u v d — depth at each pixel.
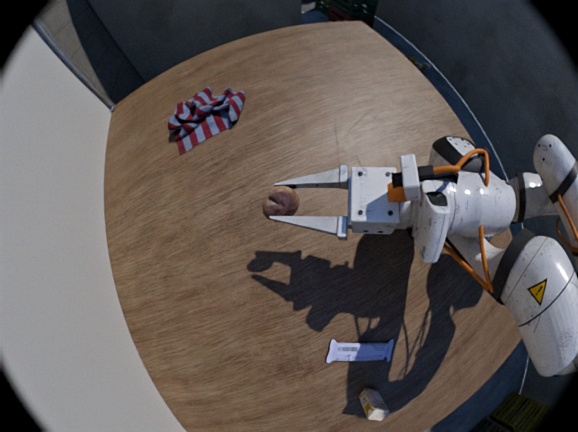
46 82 0.165
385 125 0.508
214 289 0.438
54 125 0.259
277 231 0.460
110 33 0.539
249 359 0.402
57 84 0.224
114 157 0.534
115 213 0.489
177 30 0.855
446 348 0.375
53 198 0.270
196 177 0.496
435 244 0.168
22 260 0.134
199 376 0.391
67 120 0.318
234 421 0.358
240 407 0.370
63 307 0.222
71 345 0.194
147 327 0.419
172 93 0.574
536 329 0.069
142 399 0.298
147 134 0.540
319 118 0.517
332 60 0.572
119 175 0.516
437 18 1.072
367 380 0.377
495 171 1.349
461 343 0.372
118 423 0.167
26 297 0.117
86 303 0.304
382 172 0.233
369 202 0.229
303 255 0.447
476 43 0.859
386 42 0.608
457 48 1.146
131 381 0.309
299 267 0.443
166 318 0.425
